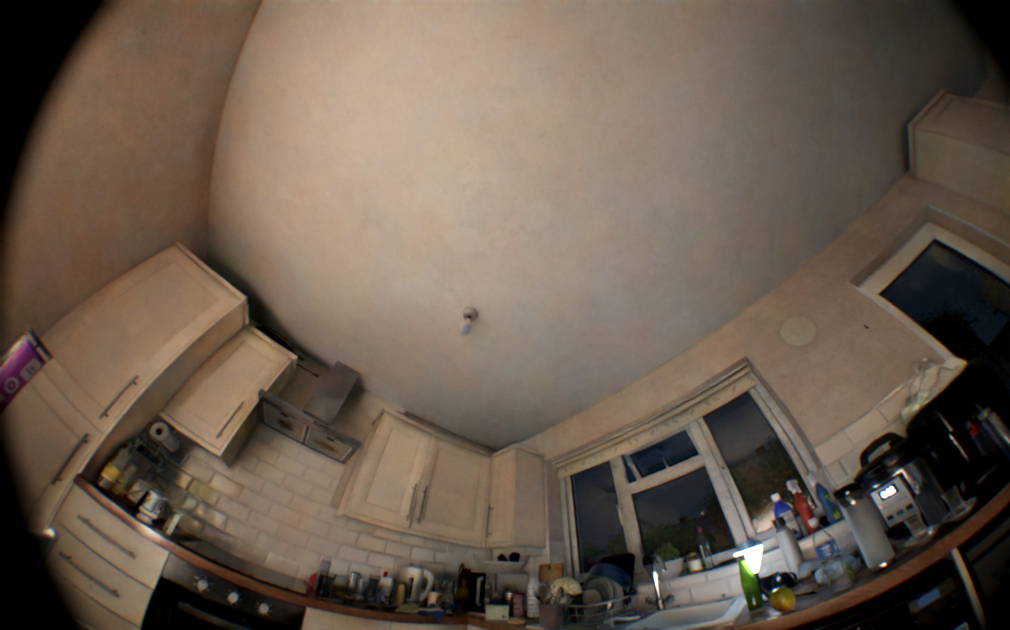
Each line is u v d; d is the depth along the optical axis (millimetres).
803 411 903
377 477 1357
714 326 1546
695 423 1485
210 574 370
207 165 713
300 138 797
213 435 767
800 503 718
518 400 2008
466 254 1235
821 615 235
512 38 654
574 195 1060
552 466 2096
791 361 1064
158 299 622
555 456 2029
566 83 767
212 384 869
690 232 1151
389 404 2032
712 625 421
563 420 2213
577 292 1385
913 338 554
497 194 1055
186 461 706
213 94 487
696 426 1469
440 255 1233
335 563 1039
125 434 359
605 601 773
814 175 870
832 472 665
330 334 1552
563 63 717
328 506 1228
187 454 727
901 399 531
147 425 494
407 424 1739
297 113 723
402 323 1503
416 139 884
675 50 645
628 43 651
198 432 709
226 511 759
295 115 726
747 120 778
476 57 696
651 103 796
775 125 764
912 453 323
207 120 549
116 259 396
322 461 1366
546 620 740
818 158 809
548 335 1579
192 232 850
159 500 361
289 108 699
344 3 469
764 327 1283
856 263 914
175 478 613
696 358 1571
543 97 804
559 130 887
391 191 1015
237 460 952
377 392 1962
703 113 794
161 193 521
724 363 1392
